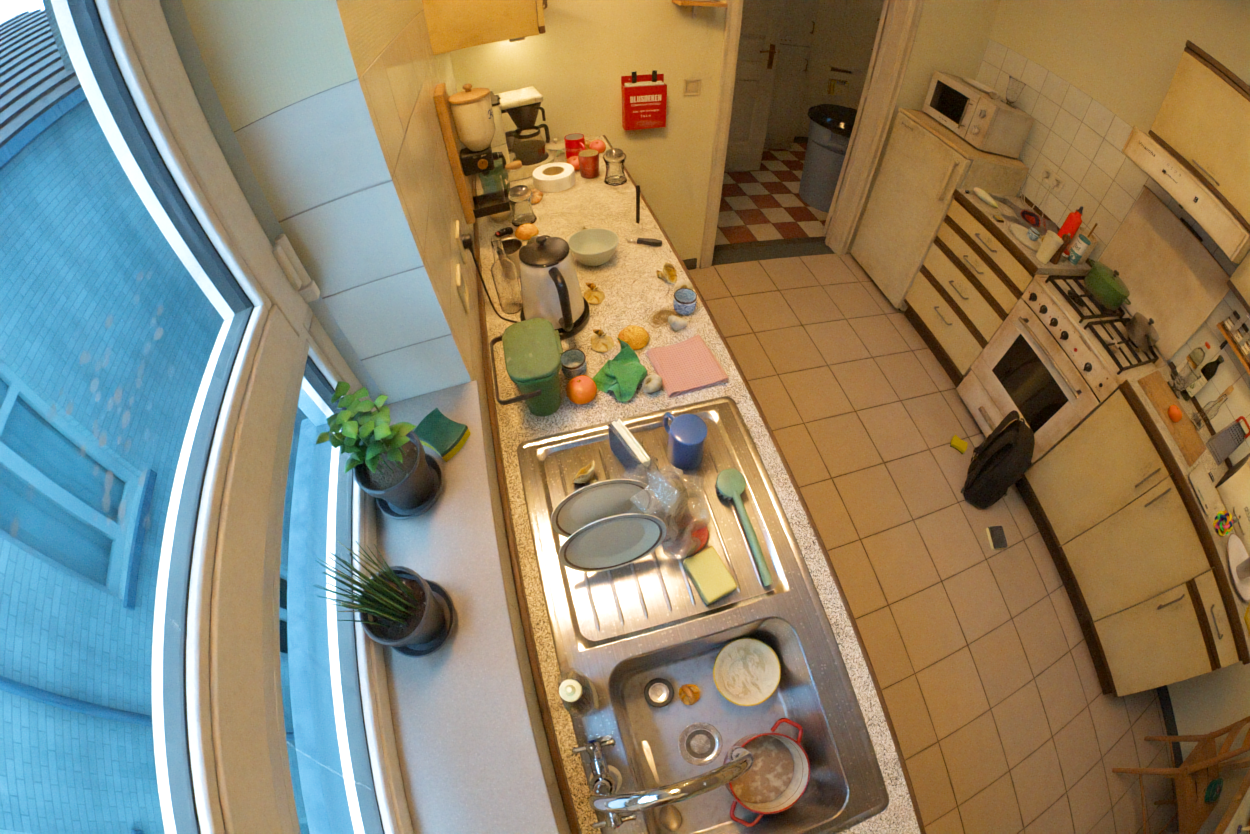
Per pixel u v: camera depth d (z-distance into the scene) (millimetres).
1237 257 573
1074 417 1448
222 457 354
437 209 799
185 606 276
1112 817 1080
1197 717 1024
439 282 729
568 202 1487
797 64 2832
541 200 1501
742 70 2536
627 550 855
